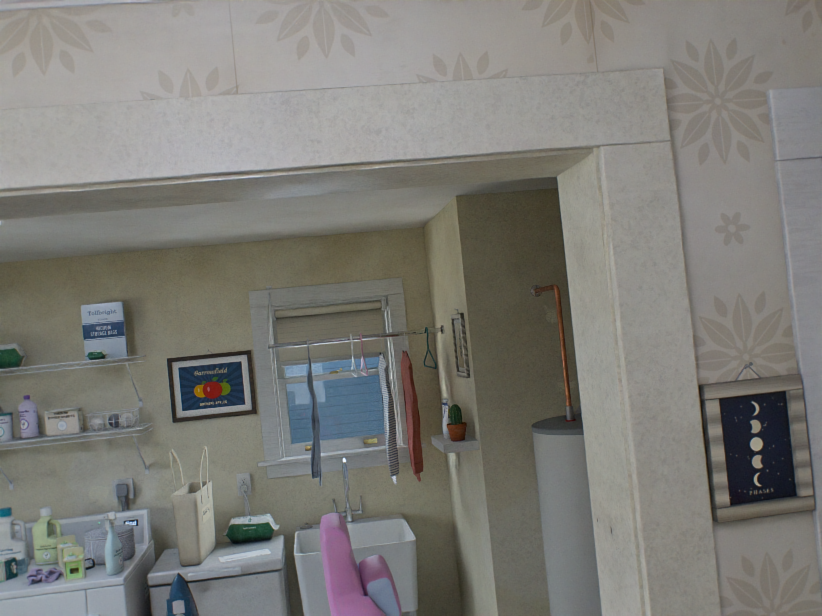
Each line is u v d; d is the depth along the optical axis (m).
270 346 4.203
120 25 1.162
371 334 4.275
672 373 1.223
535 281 3.712
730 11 1.275
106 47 1.158
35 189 1.139
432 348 4.654
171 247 4.472
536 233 3.721
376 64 1.204
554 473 3.259
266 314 4.531
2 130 1.120
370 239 4.635
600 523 1.365
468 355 3.736
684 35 1.264
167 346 4.478
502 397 3.674
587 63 1.244
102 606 3.582
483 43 1.225
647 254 1.225
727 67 1.271
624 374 1.217
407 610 3.967
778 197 1.270
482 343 3.672
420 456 4.081
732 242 1.261
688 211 1.254
